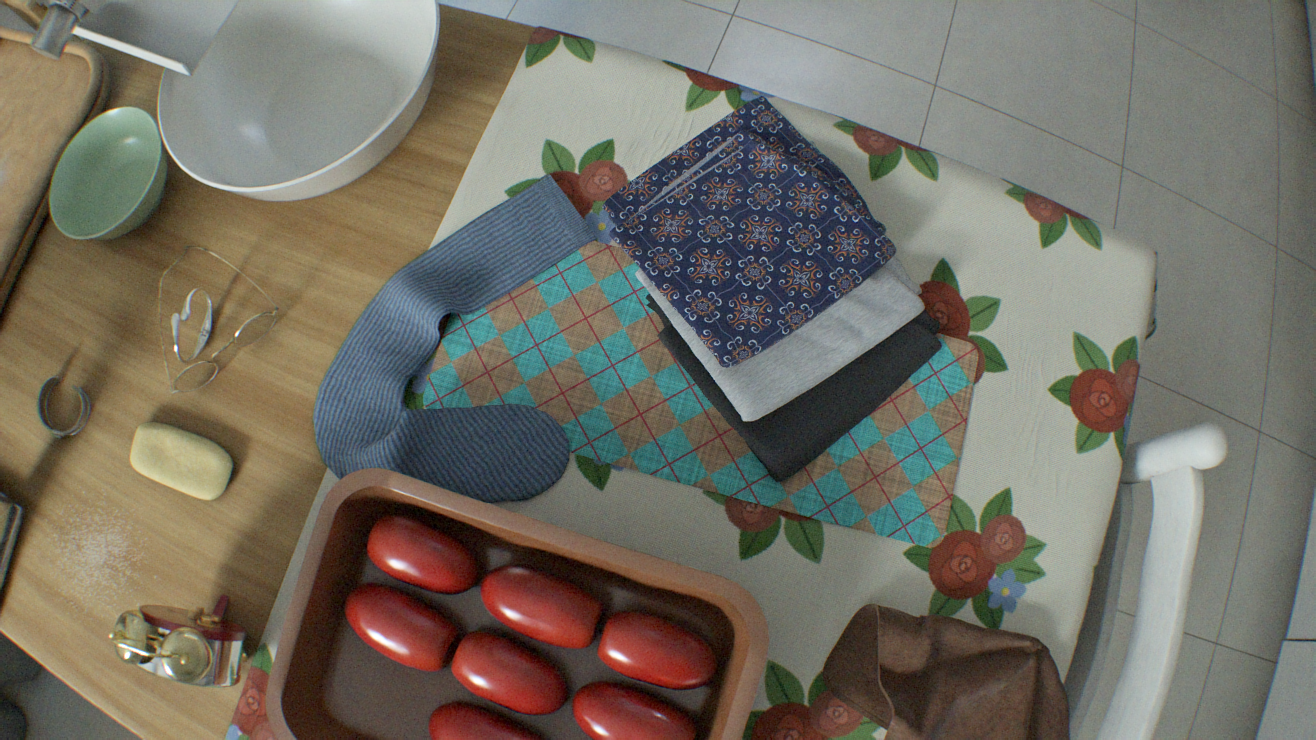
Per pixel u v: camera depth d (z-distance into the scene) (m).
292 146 0.654
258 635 0.569
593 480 0.596
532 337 0.621
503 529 0.533
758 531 0.587
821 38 1.551
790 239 0.613
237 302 0.633
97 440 0.606
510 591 0.532
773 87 1.522
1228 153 1.500
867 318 0.601
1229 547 1.300
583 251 0.637
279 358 0.621
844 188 0.633
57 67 0.681
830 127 0.659
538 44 0.681
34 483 0.596
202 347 0.620
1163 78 1.544
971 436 0.601
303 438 0.606
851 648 0.562
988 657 0.552
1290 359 1.387
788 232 0.615
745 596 0.520
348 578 0.564
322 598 0.536
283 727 0.497
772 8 1.570
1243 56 1.569
